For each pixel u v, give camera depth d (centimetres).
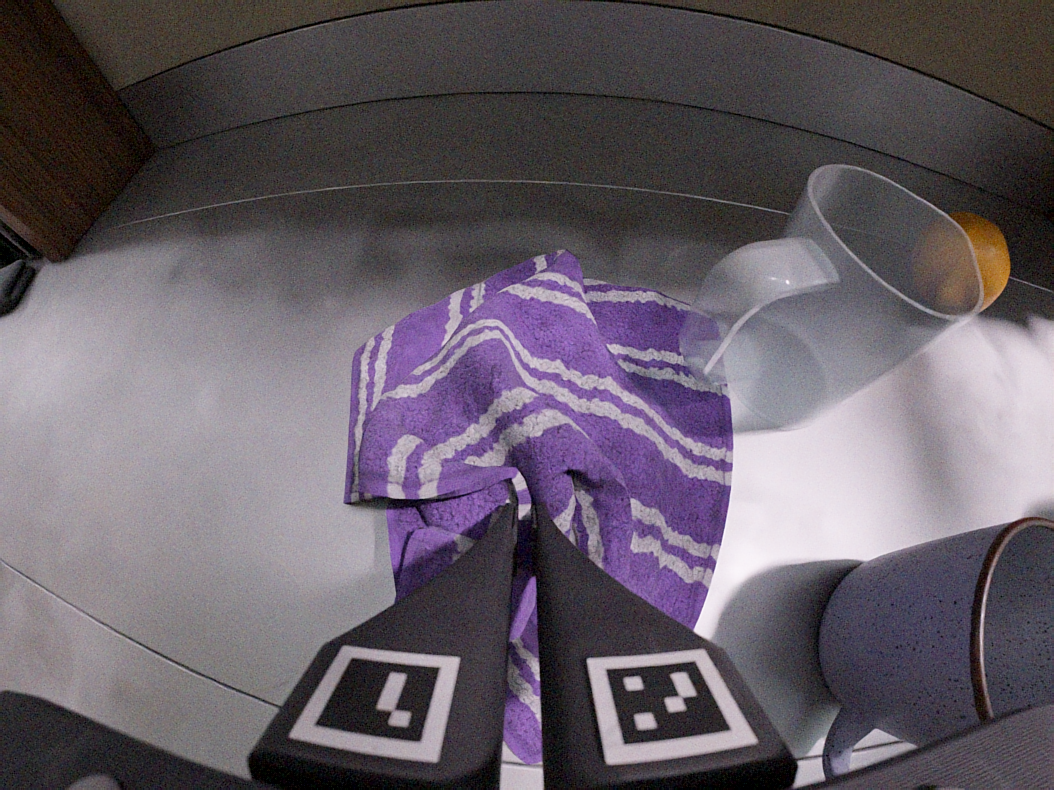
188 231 30.1
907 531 16.4
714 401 19.8
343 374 22.1
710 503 17.7
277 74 33.6
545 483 12.6
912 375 20.4
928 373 20.4
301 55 31.9
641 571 14.4
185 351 23.7
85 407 22.3
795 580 16.2
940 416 19.1
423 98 37.0
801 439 19.2
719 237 25.7
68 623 15.6
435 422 15.9
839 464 18.4
